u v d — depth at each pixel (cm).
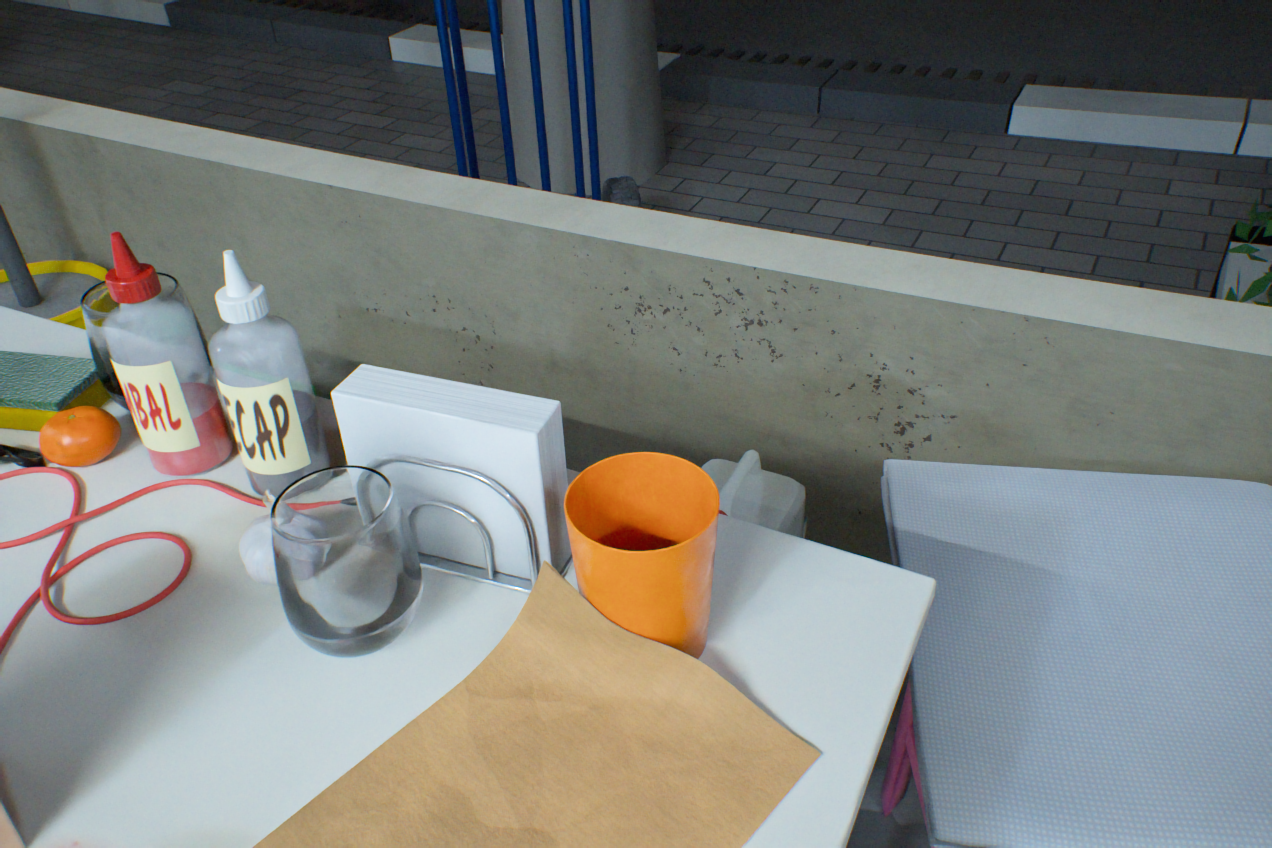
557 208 168.0
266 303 72.4
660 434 173.6
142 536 75.9
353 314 194.0
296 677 64.8
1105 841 82.7
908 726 126.3
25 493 81.3
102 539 76.4
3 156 217.7
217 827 56.8
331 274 191.1
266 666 65.7
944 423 147.3
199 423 79.7
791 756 58.2
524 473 64.8
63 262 221.4
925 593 68.3
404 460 67.1
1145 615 102.6
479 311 178.4
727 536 73.4
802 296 147.2
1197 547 109.3
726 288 152.4
